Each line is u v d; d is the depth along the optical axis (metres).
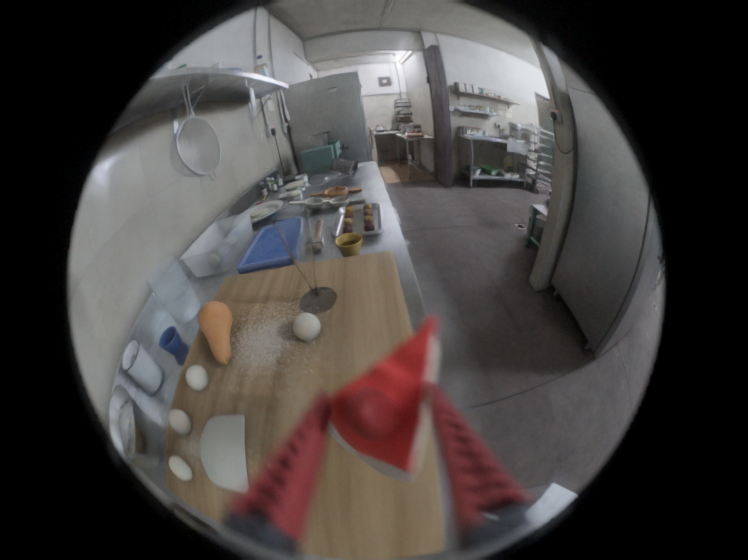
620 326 0.608
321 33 1.715
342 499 0.170
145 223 0.426
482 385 1.053
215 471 0.178
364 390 0.091
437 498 0.157
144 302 0.425
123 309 0.331
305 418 0.087
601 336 0.763
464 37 1.592
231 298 0.458
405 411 0.101
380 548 0.106
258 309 0.419
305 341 0.349
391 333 0.341
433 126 3.064
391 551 0.099
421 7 0.742
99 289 0.228
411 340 0.120
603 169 0.518
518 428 0.812
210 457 0.195
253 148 1.130
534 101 2.299
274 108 1.383
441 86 2.201
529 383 0.979
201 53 0.291
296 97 1.500
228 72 0.388
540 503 0.104
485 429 0.868
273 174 1.370
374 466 0.113
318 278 0.467
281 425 0.247
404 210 2.760
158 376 0.315
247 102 0.958
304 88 1.448
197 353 0.347
